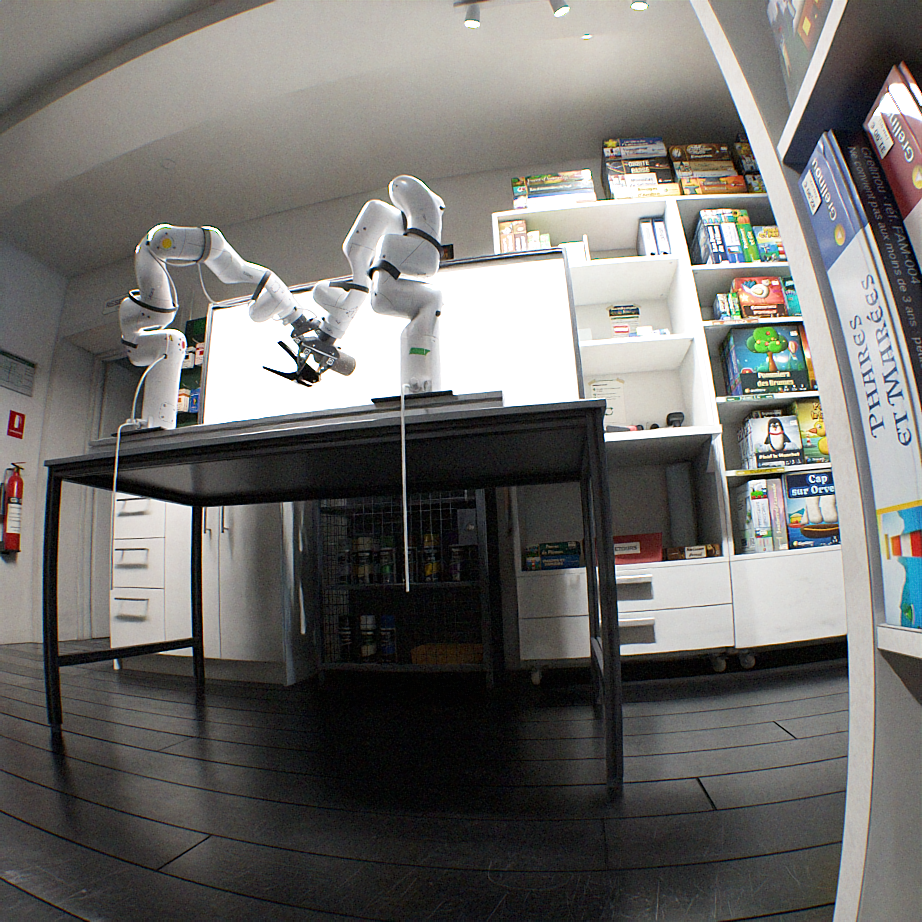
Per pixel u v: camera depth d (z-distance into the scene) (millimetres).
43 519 3080
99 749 1123
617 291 2451
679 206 2238
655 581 1943
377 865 702
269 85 1948
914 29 203
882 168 258
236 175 2698
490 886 638
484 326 1983
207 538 2248
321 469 1582
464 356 1976
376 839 789
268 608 2141
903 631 252
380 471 1654
